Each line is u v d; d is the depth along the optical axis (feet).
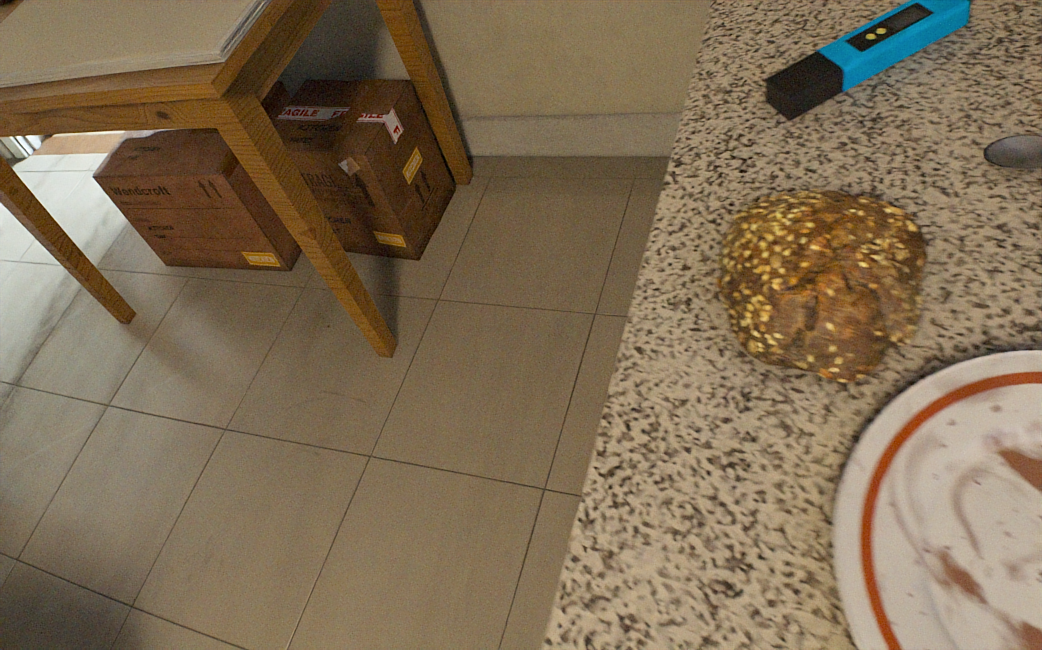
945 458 1.107
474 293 5.826
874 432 1.142
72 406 6.320
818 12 1.859
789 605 1.087
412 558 4.650
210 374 6.085
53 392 6.497
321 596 4.667
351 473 5.147
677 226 1.572
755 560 1.137
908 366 1.252
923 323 1.290
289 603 4.697
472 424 5.109
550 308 5.526
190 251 6.767
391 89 5.787
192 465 5.573
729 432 1.270
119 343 6.629
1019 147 1.438
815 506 1.160
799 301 1.250
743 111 1.722
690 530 1.190
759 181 1.584
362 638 4.436
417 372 5.513
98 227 7.839
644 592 1.154
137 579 5.107
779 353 1.275
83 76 4.142
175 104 4.108
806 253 1.264
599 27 5.465
